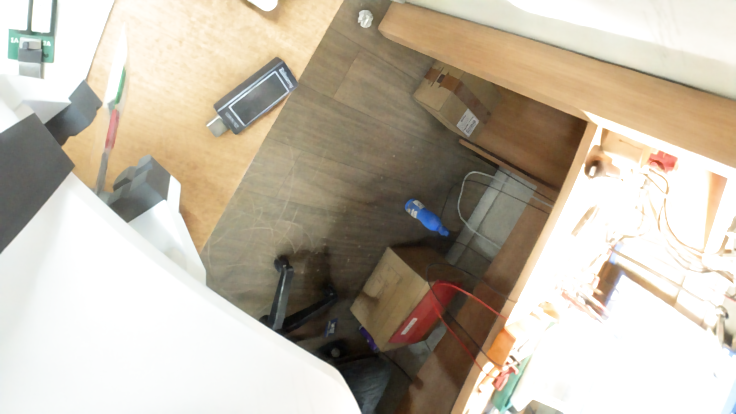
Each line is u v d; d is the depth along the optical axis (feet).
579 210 2.579
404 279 4.673
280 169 3.909
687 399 2.648
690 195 3.207
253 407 0.200
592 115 2.304
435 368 4.659
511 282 4.709
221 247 3.671
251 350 0.237
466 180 5.457
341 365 2.948
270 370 0.238
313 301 4.570
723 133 1.684
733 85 1.604
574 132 4.469
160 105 0.760
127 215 0.328
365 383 2.954
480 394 2.493
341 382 0.305
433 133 5.125
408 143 4.891
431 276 4.633
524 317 2.534
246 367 0.220
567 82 2.523
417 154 5.034
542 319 2.565
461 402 2.405
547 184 4.830
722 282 3.455
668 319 2.917
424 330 4.723
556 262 2.617
